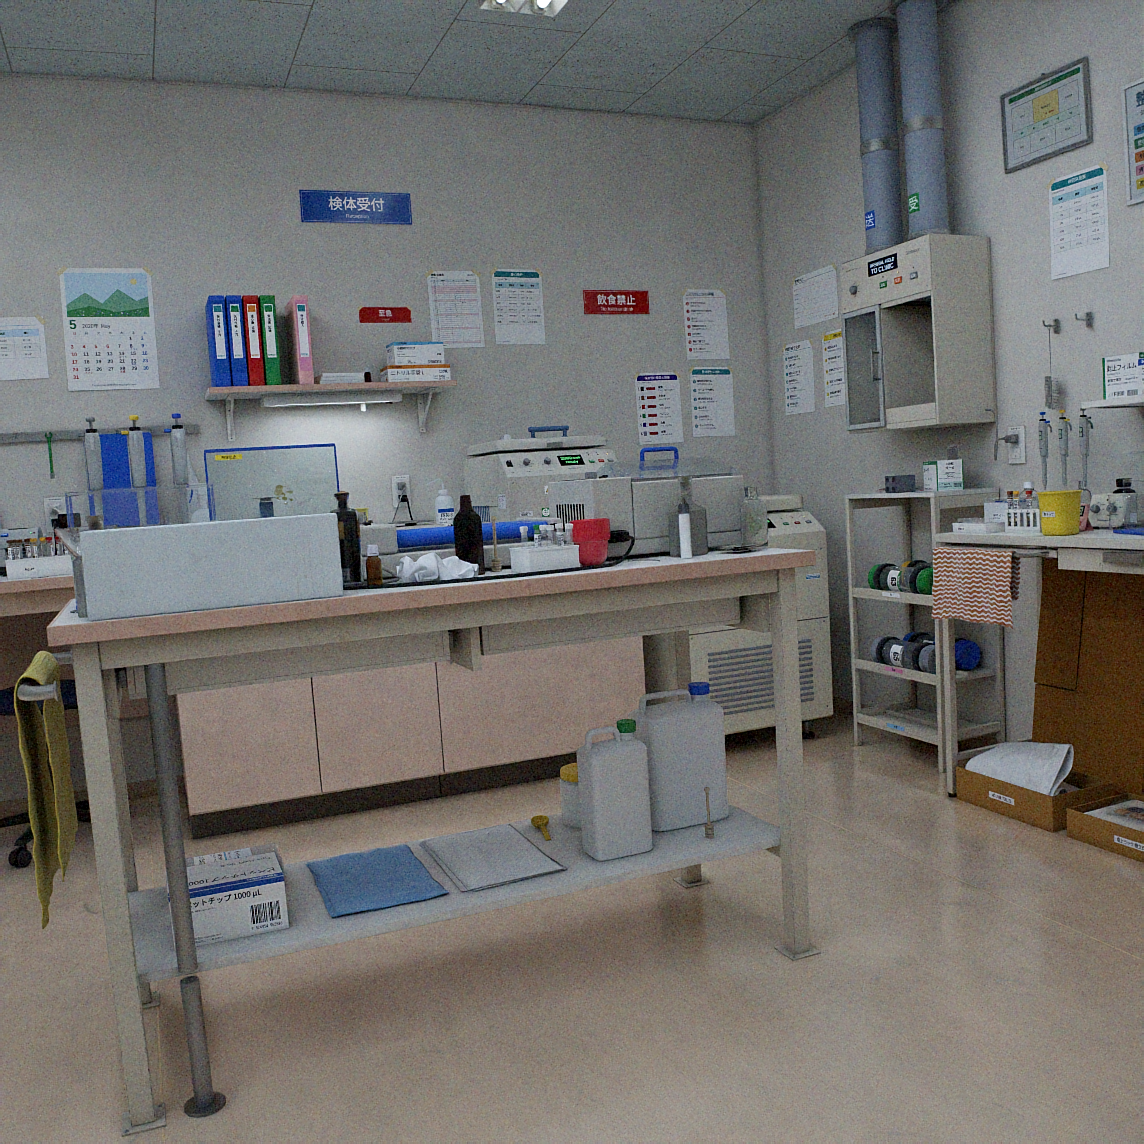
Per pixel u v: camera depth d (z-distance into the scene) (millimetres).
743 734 4050
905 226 3674
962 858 2620
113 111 3518
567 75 3805
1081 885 2393
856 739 3770
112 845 1637
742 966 2127
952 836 2781
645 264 4316
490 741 3458
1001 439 3269
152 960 1752
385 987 2135
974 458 3480
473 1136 1611
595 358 4254
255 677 1806
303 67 3563
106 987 2196
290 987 2158
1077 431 3077
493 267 4069
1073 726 3043
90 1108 1736
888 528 3923
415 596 1773
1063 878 2442
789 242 4326
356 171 3846
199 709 3101
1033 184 3131
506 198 4073
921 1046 1776
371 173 3868
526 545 2116
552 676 3529
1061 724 3084
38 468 3498
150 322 3606
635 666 3646
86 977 2249
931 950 2132
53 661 1929
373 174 3871
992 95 3240
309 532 1711
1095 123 2901
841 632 4254
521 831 2319
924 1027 1837
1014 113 3159
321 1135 1634
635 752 2110
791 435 4450
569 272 4190
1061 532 2658
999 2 3168
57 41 3193
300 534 1706
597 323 4249
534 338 4147
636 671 3648
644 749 2120
